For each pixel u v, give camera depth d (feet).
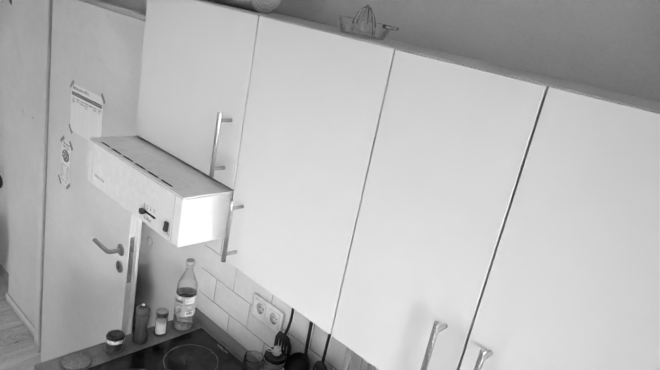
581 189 2.718
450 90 3.143
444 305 3.323
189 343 6.461
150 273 7.851
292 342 5.897
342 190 3.777
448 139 3.185
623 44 3.494
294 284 4.208
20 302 10.929
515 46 3.962
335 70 3.706
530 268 2.936
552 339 2.896
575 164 2.724
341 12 5.006
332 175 3.825
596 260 2.705
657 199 2.499
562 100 2.734
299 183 4.055
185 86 4.902
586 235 2.725
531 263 2.929
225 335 6.674
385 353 3.673
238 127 4.462
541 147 2.828
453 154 3.174
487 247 3.092
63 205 8.496
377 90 3.489
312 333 5.678
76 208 8.187
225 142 4.598
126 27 6.669
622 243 2.618
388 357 3.659
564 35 3.729
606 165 2.629
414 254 3.431
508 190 2.973
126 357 6.017
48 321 9.440
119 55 6.853
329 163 3.832
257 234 4.443
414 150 3.350
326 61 3.752
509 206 3.001
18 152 10.132
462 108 3.105
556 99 2.753
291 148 4.072
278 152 4.172
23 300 10.798
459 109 3.118
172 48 4.976
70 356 5.847
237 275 6.427
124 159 4.825
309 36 3.833
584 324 2.777
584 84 3.650
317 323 4.083
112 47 6.950
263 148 4.283
